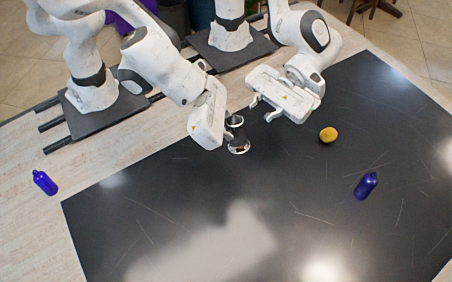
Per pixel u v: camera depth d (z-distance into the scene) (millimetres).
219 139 648
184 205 834
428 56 2561
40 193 857
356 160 913
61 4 485
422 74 2403
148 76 591
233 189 862
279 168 901
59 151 951
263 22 1374
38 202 838
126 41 565
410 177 871
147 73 584
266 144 954
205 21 2455
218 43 1195
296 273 719
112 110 1019
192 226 797
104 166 914
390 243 753
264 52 1192
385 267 716
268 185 868
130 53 555
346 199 835
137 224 801
